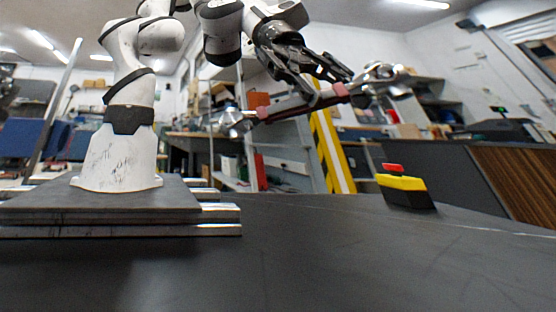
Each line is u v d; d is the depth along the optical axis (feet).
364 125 10.538
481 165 4.308
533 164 4.546
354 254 0.860
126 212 0.909
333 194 1.839
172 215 0.977
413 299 0.626
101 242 0.867
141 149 1.311
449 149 4.734
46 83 23.617
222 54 1.554
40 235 0.879
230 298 0.599
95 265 0.718
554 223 3.916
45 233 0.884
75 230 0.902
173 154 13.222
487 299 0.639
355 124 10.479
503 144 4.663
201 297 0.598
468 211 1.492
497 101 10.576
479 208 4.217
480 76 11.232
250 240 0.938
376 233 1.067
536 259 0.883
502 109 6.211
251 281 0.673
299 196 1.688
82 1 12.633
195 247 0.860
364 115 10.698
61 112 23.321
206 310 0.554
